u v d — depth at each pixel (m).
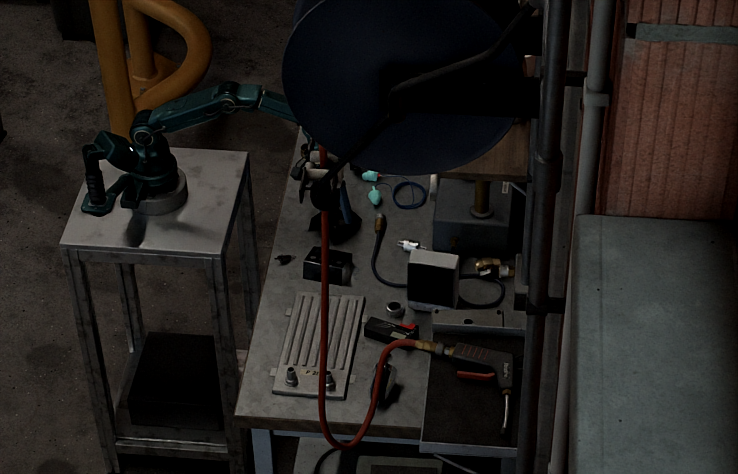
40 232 4.912
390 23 2.165
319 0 2.281
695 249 1.410
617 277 1.384
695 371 1.298
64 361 4.490
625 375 1.295
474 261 3.489
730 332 1.331
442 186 3.525
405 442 3.201
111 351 4.517
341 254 3.486
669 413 1.263
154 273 4.763
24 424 4.312
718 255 1.404
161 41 5.692
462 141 2.293
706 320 1.342
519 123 3.018
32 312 4.643
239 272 4.761
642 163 1.406
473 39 2.169
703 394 1.278
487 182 3.384
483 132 2.277
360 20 2.167
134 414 4.075
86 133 5.289
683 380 1.290
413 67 2.205
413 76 2.191
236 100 3.456
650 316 1.347
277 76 5.519
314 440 3.953
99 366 3.870
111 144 3.106
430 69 2.204
